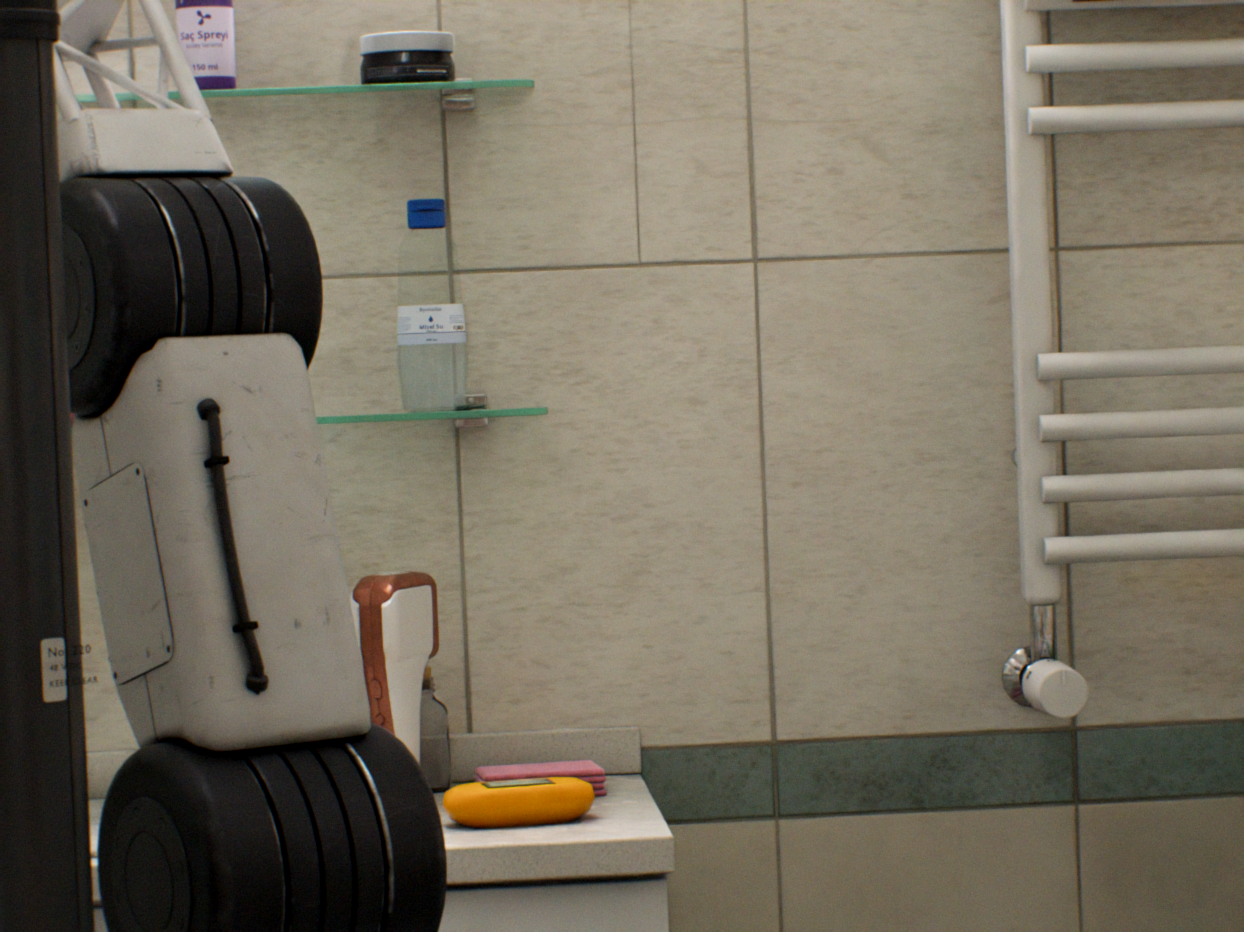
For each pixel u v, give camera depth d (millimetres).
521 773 2735
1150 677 2912
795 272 2880
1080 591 2905
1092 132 2813
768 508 2885
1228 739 2918
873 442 2889
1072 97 2890
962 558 2898
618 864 2515
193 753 1897
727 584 2885
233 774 1887
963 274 2889
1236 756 2919
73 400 1972
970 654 2901
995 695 2904
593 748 2870
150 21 2091
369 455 2862
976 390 2893
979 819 2906
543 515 2873
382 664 2698
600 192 2866
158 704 1930
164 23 2088
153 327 1936
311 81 2847
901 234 2884
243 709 1905
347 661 1950
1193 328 2904
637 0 2863
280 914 1872
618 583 2879
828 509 2889
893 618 2895
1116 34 2891
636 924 2532
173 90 2840
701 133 2870
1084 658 2907
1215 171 2900
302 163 2849
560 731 2869
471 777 2865
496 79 2857
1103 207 2895
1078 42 2889
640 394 2875
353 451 2861
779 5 2871
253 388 1962
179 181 1993
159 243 1941
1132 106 2808
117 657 1966
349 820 1903
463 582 2872
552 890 2527
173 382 1935
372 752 1942
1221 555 2828
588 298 2869
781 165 2876
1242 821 2922
